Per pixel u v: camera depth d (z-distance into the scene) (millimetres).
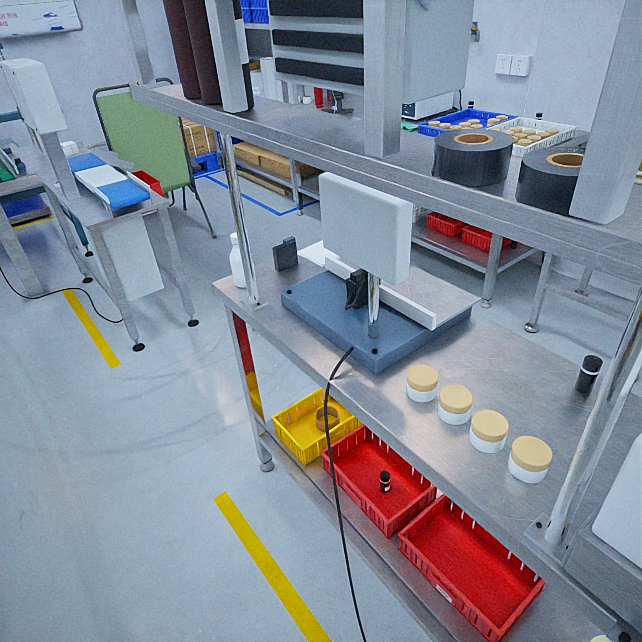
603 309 1953
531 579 1179
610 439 797
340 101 2879
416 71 457
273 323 1125
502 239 2245
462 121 2547
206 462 1796
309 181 3495
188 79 746
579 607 627
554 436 810
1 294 2910
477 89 2661
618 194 284
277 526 1569
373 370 955
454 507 1319
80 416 2035
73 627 1368
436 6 438
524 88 2453
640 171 1744
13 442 1944
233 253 1214
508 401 878
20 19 3981
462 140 415
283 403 2013
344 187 846
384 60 377
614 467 755
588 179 289
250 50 4243
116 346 2413
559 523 625
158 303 2710
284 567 1460
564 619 1122
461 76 497
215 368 2224
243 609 1373
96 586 1455
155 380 2186
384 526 1292
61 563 1521
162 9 4575
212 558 1498
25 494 1739
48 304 2781
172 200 3971
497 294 2552
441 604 1164
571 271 2650
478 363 966
